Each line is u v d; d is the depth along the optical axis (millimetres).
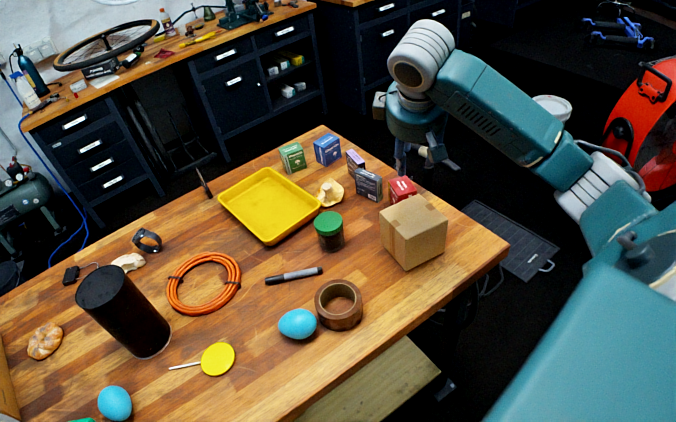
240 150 2869
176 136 3174
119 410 654
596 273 142
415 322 744
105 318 654
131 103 2720
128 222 2493
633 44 2995
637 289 133
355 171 964
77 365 787
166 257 974
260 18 2180
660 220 253
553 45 3287
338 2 2397
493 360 1463
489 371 1436
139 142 2914
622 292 133
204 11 2547
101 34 2332
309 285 833
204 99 2405
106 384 744
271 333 766
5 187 2282
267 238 955
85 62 1898
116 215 2574
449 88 466
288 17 2367
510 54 3262
